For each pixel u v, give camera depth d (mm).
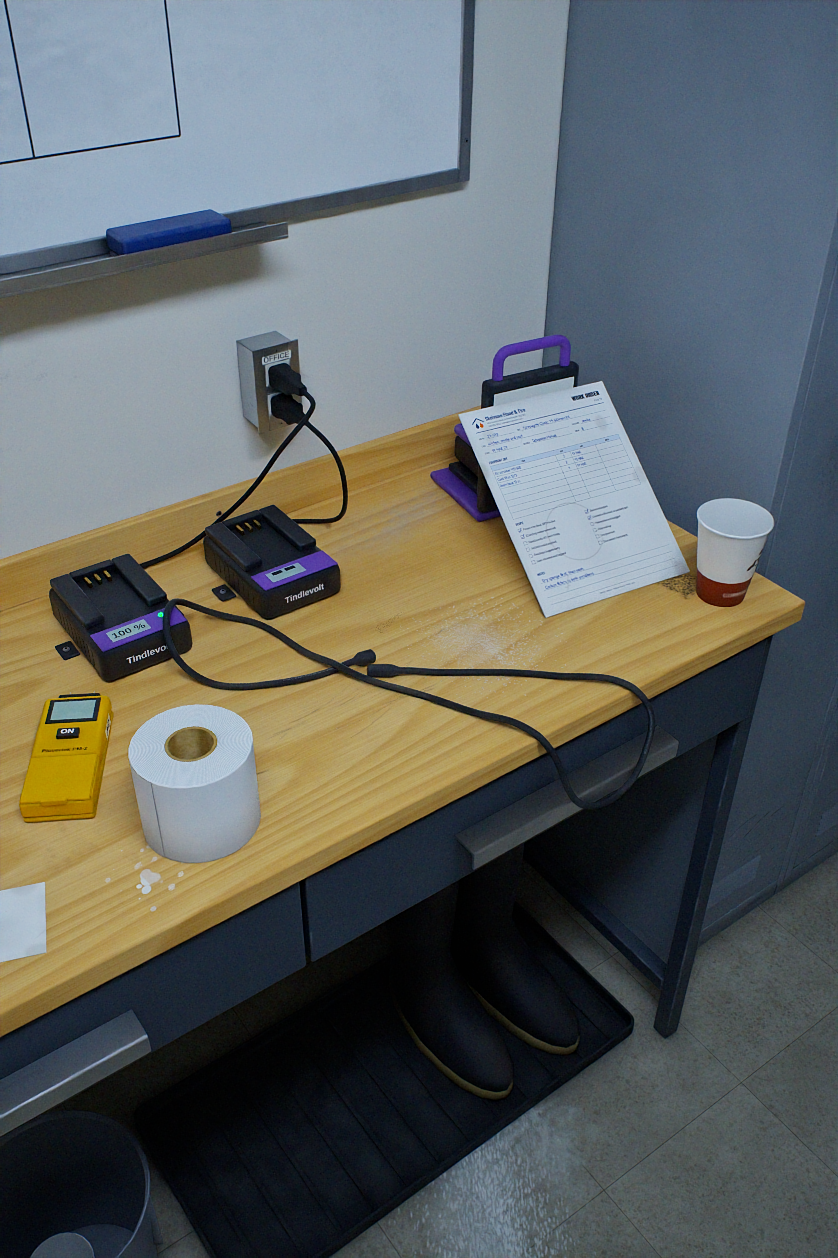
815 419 1404
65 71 1113
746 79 1258
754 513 1364
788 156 1249
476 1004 1854
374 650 1305
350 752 1168
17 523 1339
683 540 1499
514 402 1443
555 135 1523
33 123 1120
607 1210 1689
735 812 1848
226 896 1017
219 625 1341
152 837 1045
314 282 1415
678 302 1452
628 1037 1922
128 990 1009
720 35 1266
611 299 1548
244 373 1401
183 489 1453
